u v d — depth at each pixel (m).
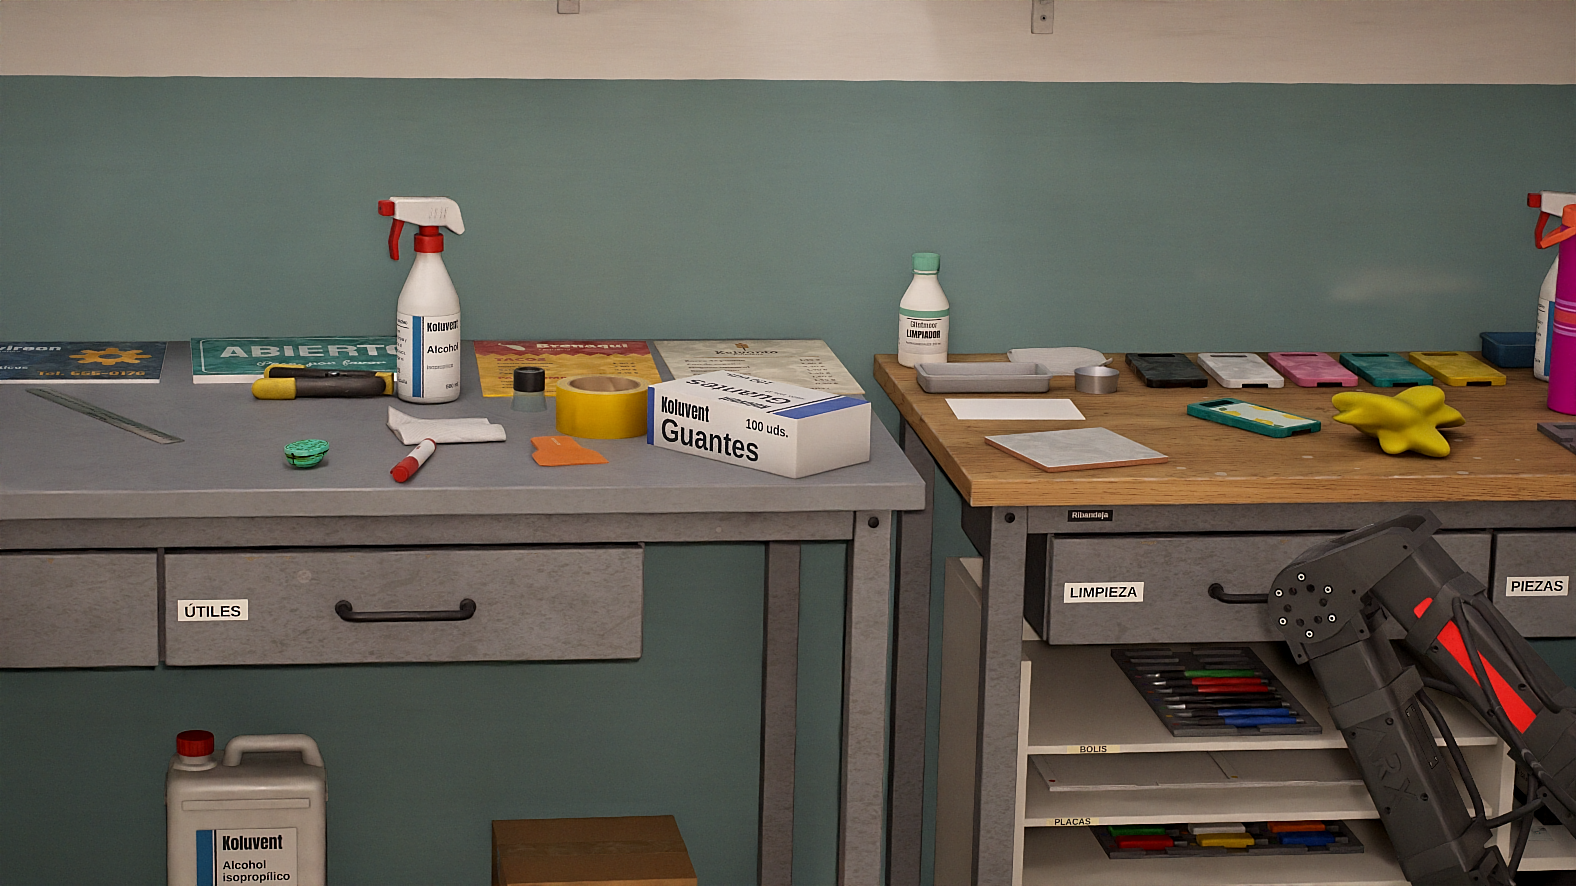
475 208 4.412
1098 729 4.117
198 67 4.327
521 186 4.413
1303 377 4.389
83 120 4.323
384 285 4.418
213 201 4.366
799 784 4.641
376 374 4.121
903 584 4.520
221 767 4.350
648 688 4.584
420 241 4.065
